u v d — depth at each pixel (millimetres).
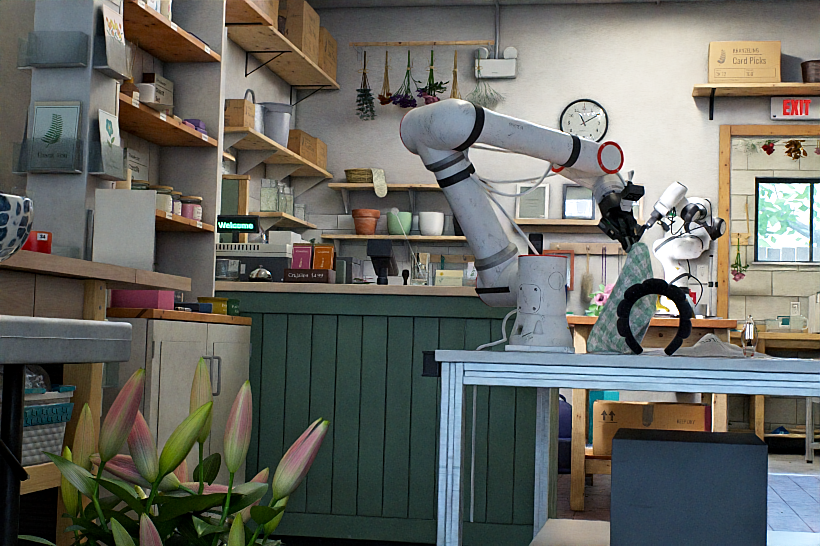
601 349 3086
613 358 2088
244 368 4175
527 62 8291
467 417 4172
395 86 8435
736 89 7830
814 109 7914
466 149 3055
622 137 8154
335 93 8503
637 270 3045
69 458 1991
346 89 8492
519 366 2127
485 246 3096
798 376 2040
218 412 3926
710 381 2074
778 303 10149
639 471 2594
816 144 10172
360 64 8486
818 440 10033
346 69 8500
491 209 3100
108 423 1813
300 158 7659
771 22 8036
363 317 4254
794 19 8012
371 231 8251
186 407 3649
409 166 8385
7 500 1584
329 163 8481
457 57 8374
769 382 2056
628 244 3077
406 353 4221
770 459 9047
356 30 8505
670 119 8109
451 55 8382
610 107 8179
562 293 3004
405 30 8446
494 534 4126
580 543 3285
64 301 2193
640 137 8135
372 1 8345
